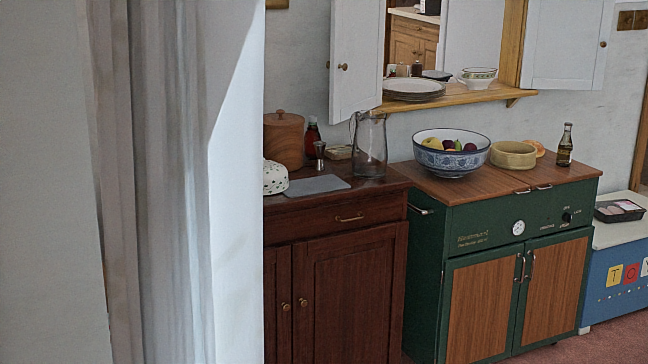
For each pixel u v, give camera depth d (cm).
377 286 238.3
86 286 71.5
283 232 215.9
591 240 274.8
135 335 105.9
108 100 99.0
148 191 82.0
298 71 249.8
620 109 331.4
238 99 57.9
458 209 240.5
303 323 228.7
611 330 308.1
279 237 215.8
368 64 251.3
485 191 245.1
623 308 312.1
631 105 334.0
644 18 315.8
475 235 248.0
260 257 63.6
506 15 294.8
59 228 68.4
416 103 269.5
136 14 77.9
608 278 300.2
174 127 72.7
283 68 246.8
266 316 221.6
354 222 226.9
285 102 251.3
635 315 320.0
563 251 268.8
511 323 268.8
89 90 219.4
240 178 60.0
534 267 259.4
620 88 326.9
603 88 321.8
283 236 216.4
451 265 244.8
